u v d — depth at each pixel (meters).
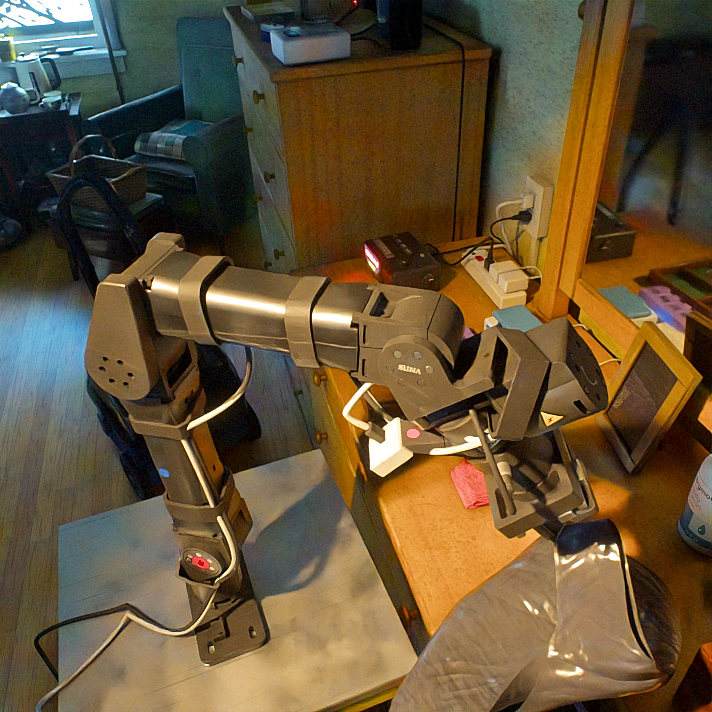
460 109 1.379
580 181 1.052
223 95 3.348
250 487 0.924
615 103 0.941
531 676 0.566
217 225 3.090
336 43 1.268
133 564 0.829
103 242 2.834
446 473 0.934
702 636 0.723
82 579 0.814
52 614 1.692
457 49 1.323
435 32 1.467
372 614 0.758
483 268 1.340
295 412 2.284
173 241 0.526
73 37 3.544
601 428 0.984
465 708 0.611
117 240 2.786
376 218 1.508
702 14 0.758
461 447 0.488
